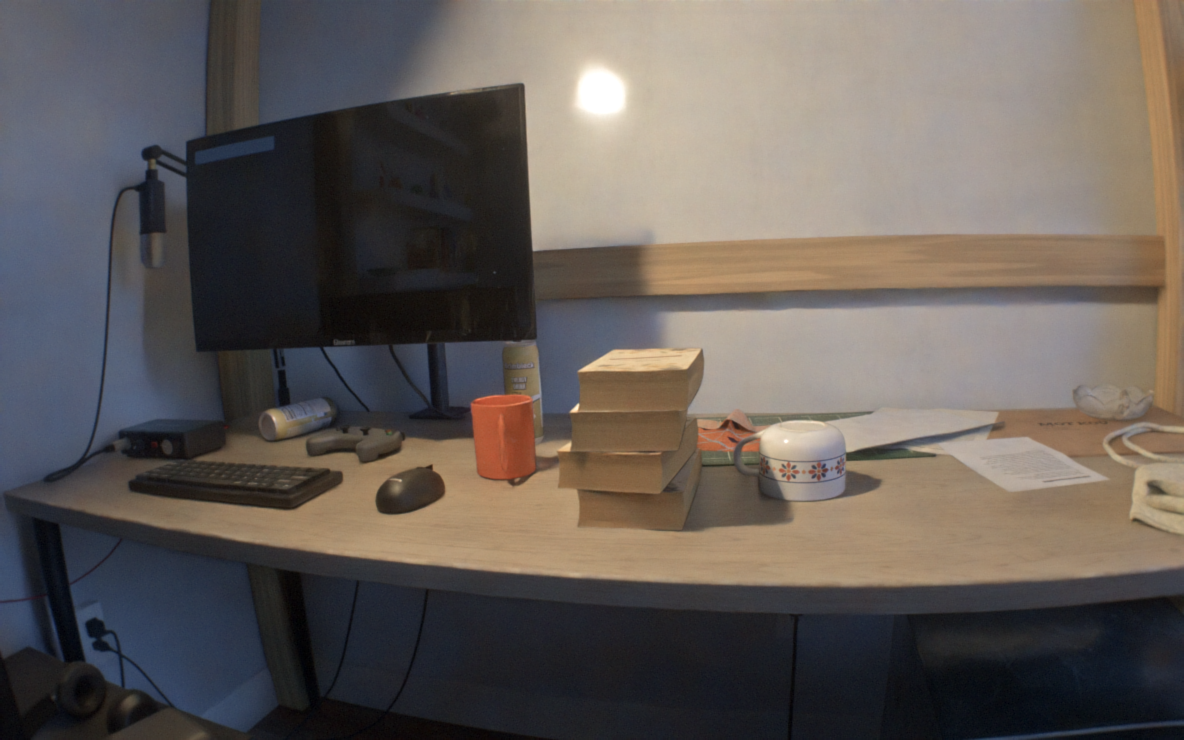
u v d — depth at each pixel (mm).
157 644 1238
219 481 850
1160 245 1017
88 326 1131
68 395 1082
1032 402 1153
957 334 1177
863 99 1169
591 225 1321
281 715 1527
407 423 1307
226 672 1428
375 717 1546
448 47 1349
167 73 1291
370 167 1025
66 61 1028
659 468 692
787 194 1224
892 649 1065
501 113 979
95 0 1069
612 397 704
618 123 1284
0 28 881
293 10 1430
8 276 950
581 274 1293
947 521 663
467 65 1343
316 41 1423
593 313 1340
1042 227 1113
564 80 1299
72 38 1032
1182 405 992
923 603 539
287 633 1530
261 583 1523
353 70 1408
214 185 1081
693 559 631
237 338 1105
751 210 1244
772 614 1323
